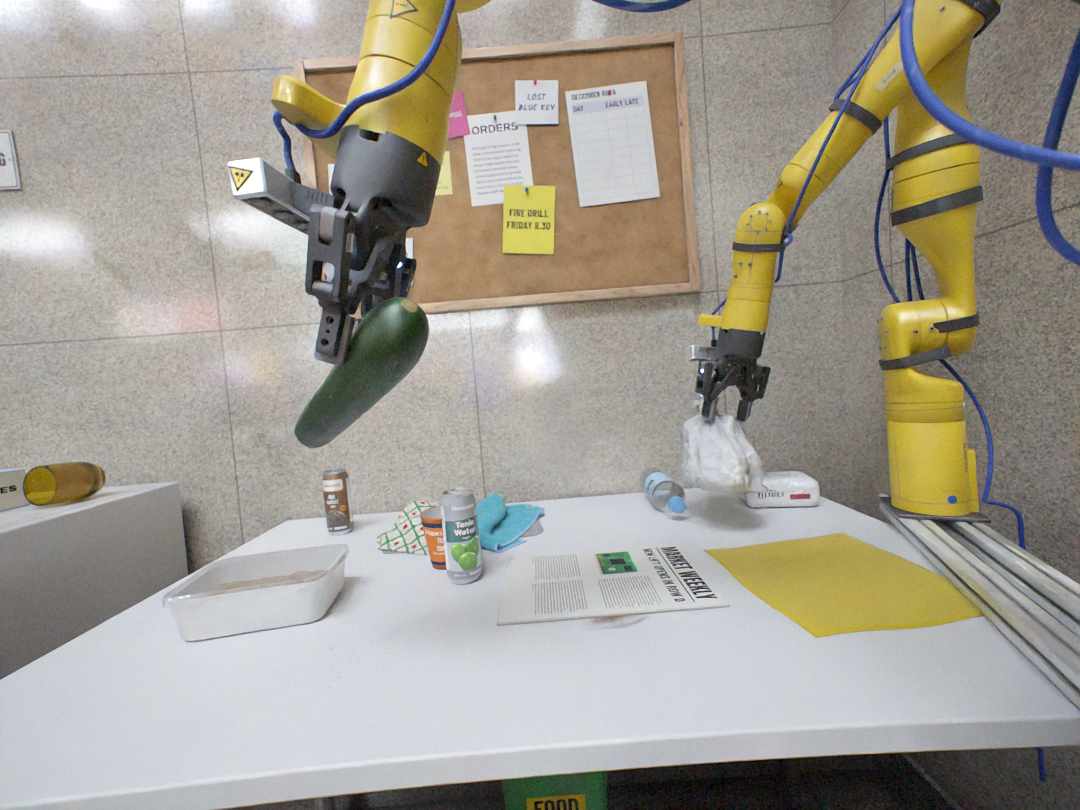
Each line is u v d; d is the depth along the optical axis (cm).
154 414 107.3
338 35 104.7
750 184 106.4
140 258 106.1
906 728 35.1
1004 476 73.9
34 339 106.5
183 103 105.0
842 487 109.0
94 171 105.3
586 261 105.3
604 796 84.1
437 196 104.6
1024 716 35.3
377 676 45.2
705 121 105.9
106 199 105.6
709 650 45.2
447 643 50.1
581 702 39.4
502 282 105.3
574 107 103.8
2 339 106.5
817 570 60.2
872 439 101.4
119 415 107.2
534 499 108.6
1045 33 65.0
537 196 104.4
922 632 45.8
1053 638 39.6
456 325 107.1
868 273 98.7
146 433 107.4
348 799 109.5
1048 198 26.3
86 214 105.7
